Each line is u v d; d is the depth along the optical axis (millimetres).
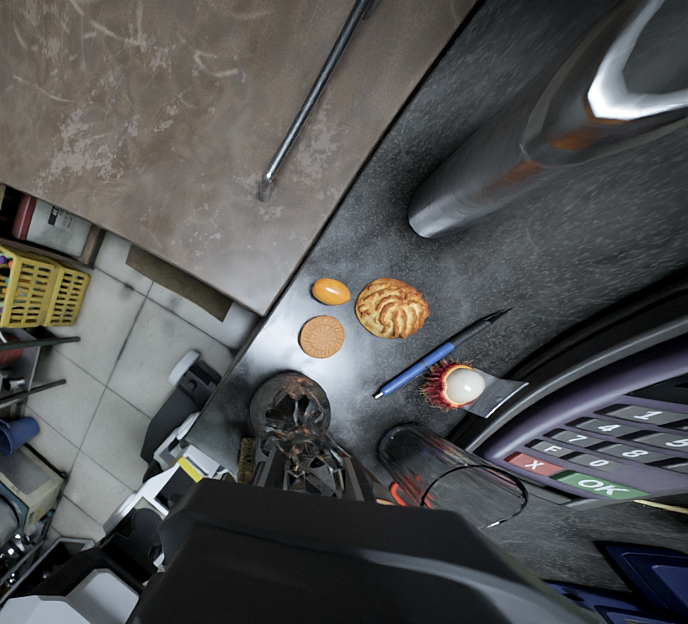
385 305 182
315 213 199
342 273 207
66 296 1204
